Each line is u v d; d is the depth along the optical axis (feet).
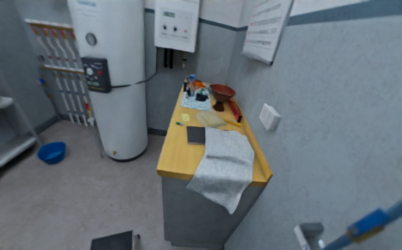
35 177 4.002
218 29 4.749
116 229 3.528
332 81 1.179
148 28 4.670
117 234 2.889
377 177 0.789
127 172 5.059
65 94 5.861
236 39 4.743
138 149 5.458
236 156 2.223
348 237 0.759
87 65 3.161
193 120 3.045
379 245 0.728
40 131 5.506
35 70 4.986
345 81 1.059
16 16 4.059
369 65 0.888
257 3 3.037
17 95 4.475
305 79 1.522
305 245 1.027
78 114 6.453
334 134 1.121
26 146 4.320
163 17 3.759
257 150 2.449
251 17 3.360
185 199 2.253
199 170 1.962
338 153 1.067
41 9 4.112
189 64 5.415
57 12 4.199
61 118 6.508
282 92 1.955
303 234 1.104
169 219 2.658
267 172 2.045
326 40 1.263
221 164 2.151
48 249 2.809
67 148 5.228
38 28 4.406
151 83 5.782
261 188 2.136
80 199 3.876
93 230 3.361
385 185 0.745
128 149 5.085
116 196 4.249
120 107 4.136
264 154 2.282
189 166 2.014
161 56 5.216
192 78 3.752
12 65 4.190
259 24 2.847
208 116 3.200
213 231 2.998
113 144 4.757
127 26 3.221
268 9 2.480
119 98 3.982
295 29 1.741
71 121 6.588
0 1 3.594
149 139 6.791
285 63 1.926
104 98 3.827
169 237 3.198
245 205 2.401
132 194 4.441
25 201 3.413
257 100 2.756
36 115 5.276
